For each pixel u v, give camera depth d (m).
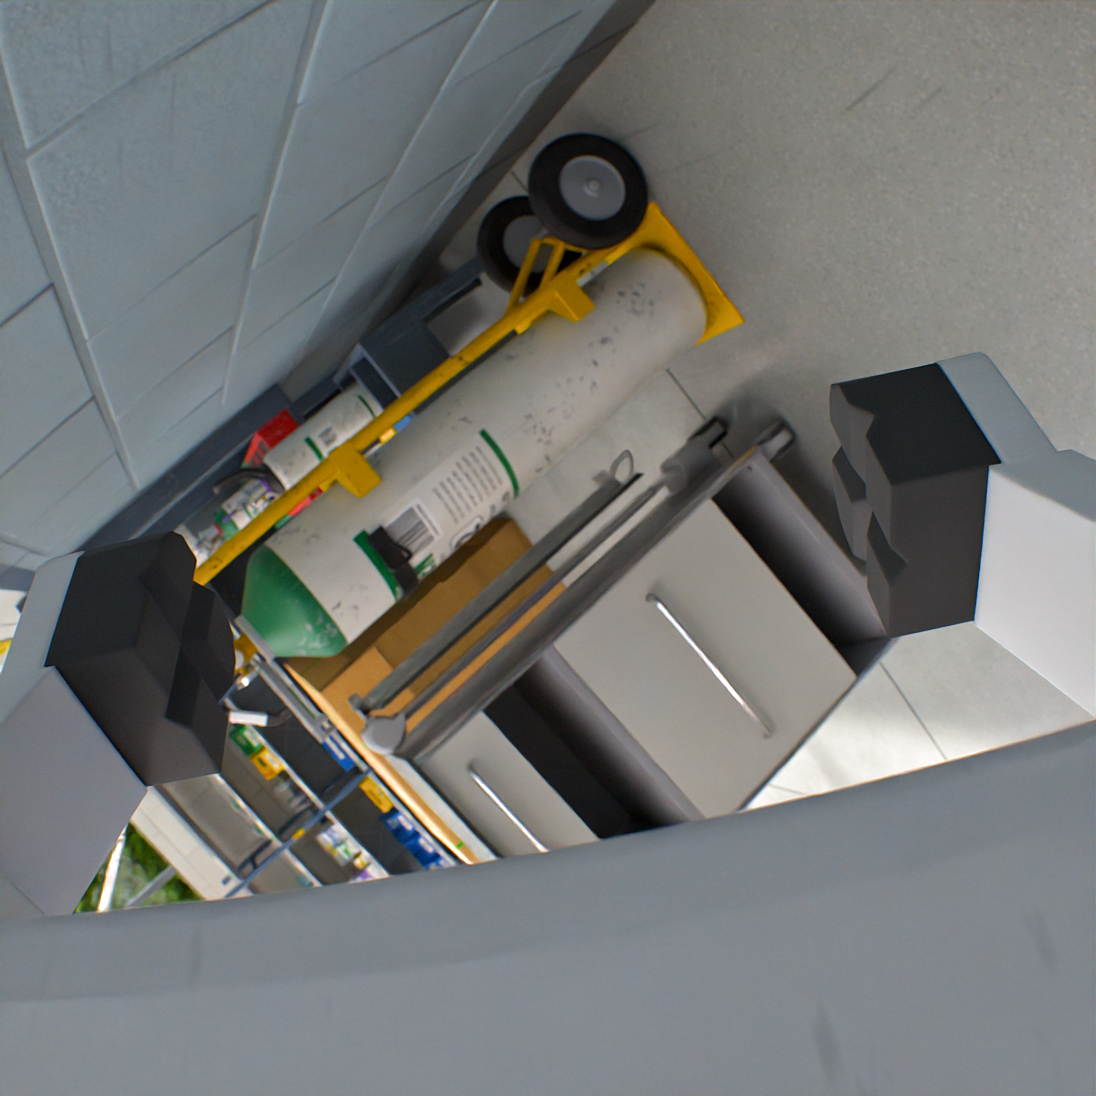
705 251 1.704
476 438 1.615
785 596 1.801
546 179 1.600
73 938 0.053
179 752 0.092
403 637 3.359
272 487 2.173
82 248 0.704
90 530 2.120
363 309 2.361
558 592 3.557
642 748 1.698
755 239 1.582
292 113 0.793
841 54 1.181
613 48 1.478
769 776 1.742
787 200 1.461
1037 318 1.240
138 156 0.633
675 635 1.738
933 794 0.050
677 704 1.722
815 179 1.384
